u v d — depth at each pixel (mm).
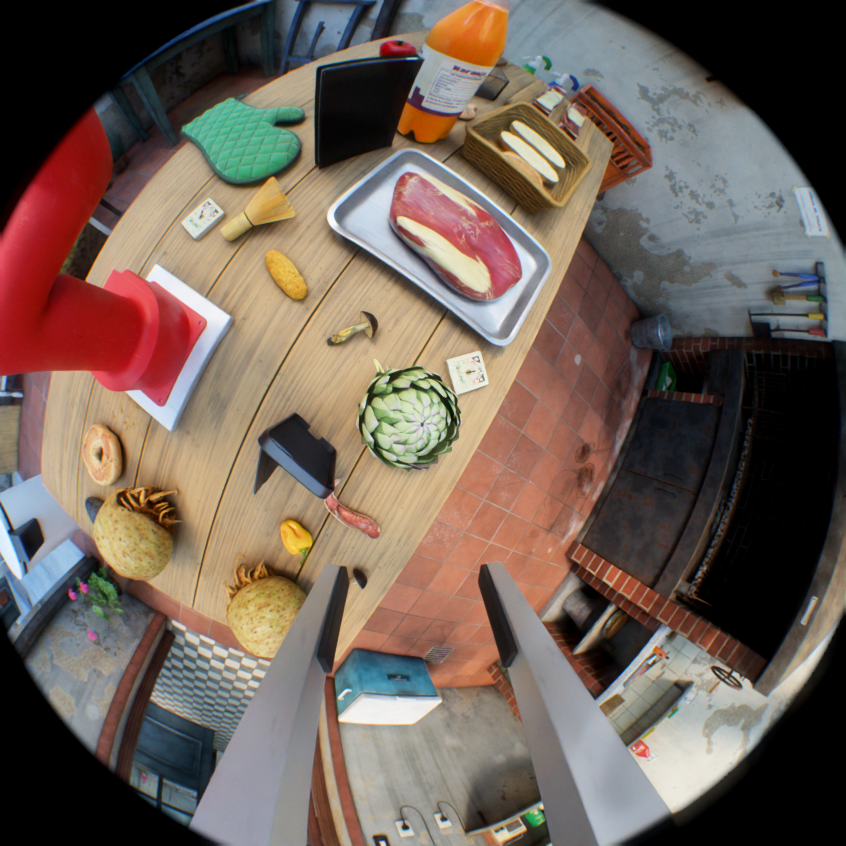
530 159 322
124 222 168
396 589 1263
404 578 1265
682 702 555
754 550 727
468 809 426
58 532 366
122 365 160
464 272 315
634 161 587
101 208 400
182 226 219
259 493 320
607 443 1569
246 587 267
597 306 1381
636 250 1095
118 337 135
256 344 292
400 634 1328
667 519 1099
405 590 1280
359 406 280
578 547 1547
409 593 1290
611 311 1428
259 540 328
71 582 420
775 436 767
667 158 437
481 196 313
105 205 354
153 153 433
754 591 582
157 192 179
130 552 173
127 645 510
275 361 303
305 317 305
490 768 787
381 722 981
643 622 983
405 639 1347
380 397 246
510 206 357
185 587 295
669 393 1402
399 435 237
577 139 351
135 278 154
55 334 59
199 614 956
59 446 181
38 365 50
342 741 793
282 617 254
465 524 1313
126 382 172
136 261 202
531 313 397
